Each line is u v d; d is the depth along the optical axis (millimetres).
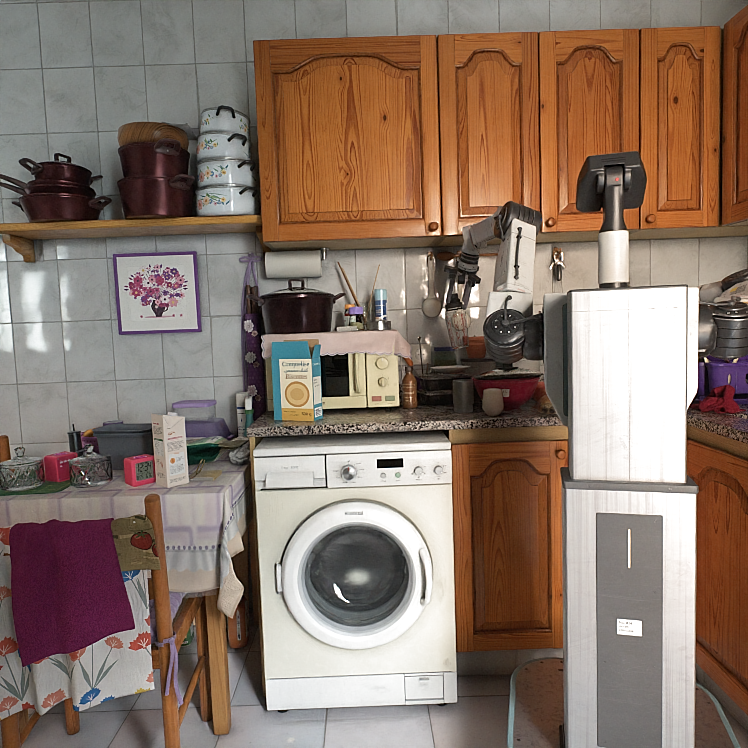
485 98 2082
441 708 1851
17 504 1658
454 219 2112
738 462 1583
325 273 2413
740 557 1592
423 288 2422
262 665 1931
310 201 2102
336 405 2096
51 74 2338
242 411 2309
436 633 1815
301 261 2292
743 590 1584
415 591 1756
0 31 2323
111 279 2404
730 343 1274
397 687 1831
